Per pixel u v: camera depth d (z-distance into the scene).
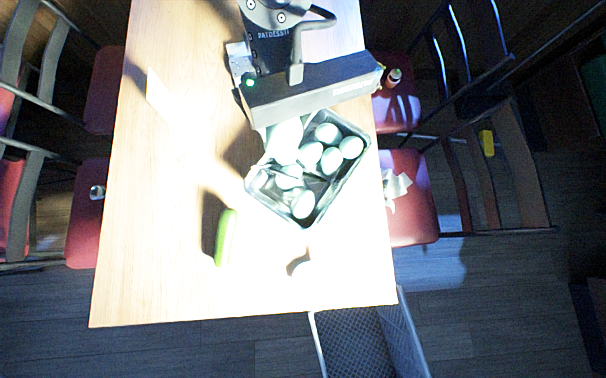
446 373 1.224
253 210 0.607
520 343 1.282
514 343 1.280
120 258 0.561
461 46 0.803
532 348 1.280
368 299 0.578
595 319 1.249
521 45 1.362
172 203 0.597
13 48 0.703
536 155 1.547
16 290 1.175
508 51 1.403
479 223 1.417
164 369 1.144
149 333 1.173
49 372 1.110
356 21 0.764
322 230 0.608
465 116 1.570
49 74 0.791
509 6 1.119
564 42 1.358
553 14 1.174
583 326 1.302
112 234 0.571
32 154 0.714
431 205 0.918
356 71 0.193
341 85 0.189
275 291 0.568
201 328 1.193
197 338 1.182
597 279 1.234
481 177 0.727
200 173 0.619
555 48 1.400
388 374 1.205
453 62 1.469
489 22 0.713
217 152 0.635
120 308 0.538
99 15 1.053
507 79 1.661
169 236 0.579
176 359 1.156
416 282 1.315
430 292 1.309
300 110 0.195
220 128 0.651
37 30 1.107
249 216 0.603
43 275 1.198
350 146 0.576
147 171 0.611
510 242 1.404
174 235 0.581
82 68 1.349
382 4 1.075
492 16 0.702
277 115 0.187
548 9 1.146
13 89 0.686
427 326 1.269
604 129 1.186
